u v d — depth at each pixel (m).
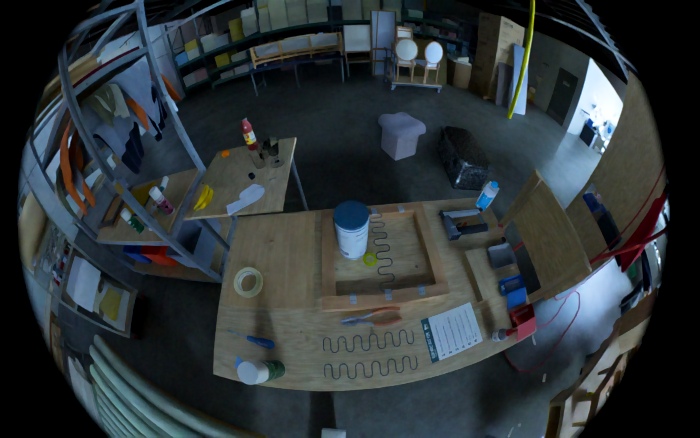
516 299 0.544
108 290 1.001
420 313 0.600
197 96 6.241
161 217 0.948
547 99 3.891
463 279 0.654
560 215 0.426
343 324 0.593
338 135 2.757
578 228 0.896
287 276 0.705
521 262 1.393
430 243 0.720
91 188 1.551
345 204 0.638
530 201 0.587
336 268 0.729
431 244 0.717
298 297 0.654
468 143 1.971
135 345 0.965
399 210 0.825
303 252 0.764
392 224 0.834
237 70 5.911
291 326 0.600
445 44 3.670
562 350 0.722
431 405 0.834
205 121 3.888
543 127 3.277
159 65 4.726
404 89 4.012
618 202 0.417
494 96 3.841
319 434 0.756
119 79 0.359
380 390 0.965
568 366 0.568
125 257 1.632
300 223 0.850
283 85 4.767
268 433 0.730
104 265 1.516
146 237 0.855
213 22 7.440
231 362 0.505
